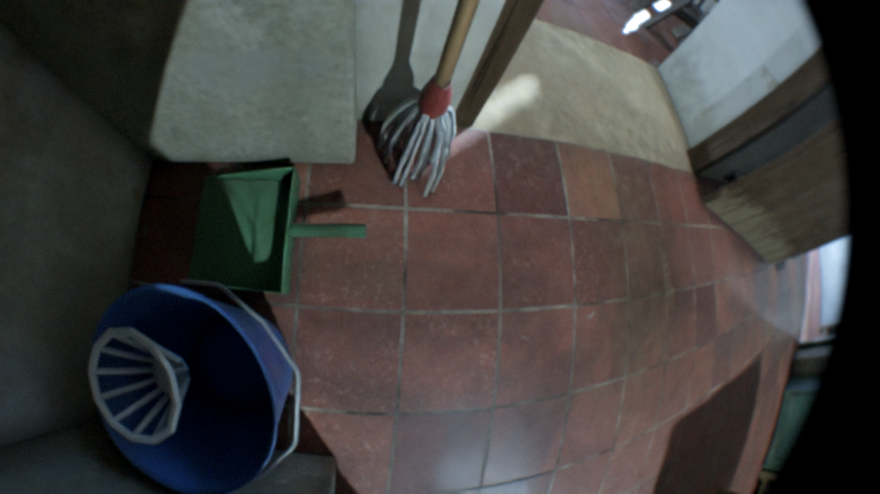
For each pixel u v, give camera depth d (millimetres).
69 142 384
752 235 446
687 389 410
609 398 454
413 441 473
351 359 526
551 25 768
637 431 408
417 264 571
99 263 480
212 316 541
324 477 382
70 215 401
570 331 513
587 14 806
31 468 154
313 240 591
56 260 367
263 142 550
